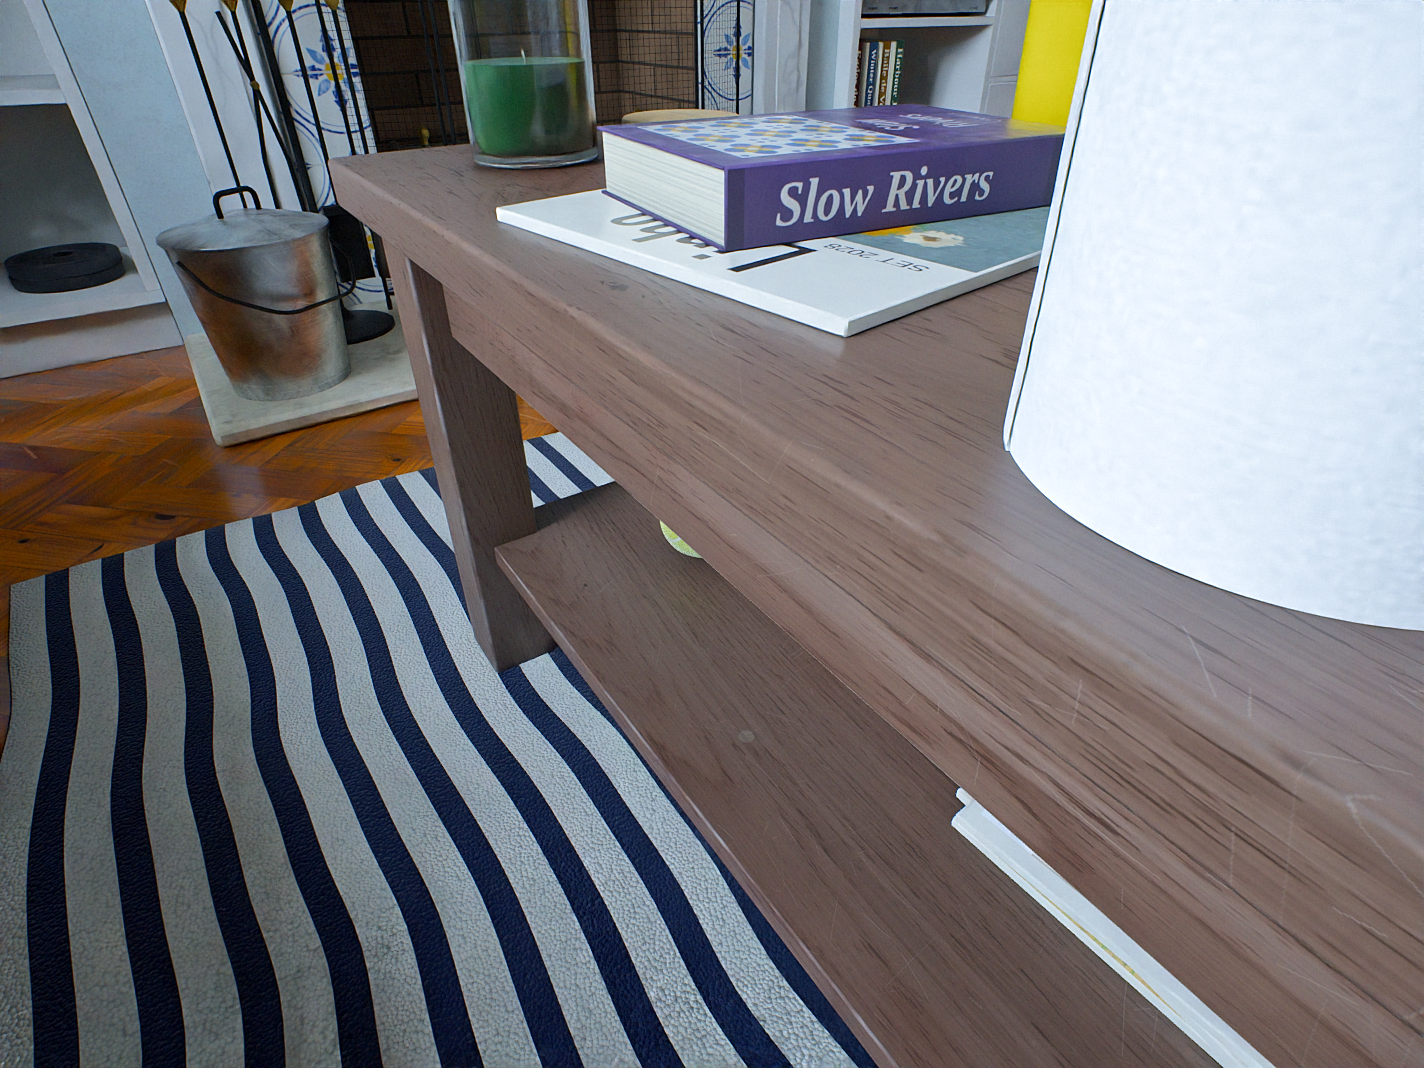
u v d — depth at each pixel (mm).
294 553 867
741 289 261
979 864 410
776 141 325
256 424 1099
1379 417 112
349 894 539
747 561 298
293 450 1087
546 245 327
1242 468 125
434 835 578
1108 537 148
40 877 546
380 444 1099
